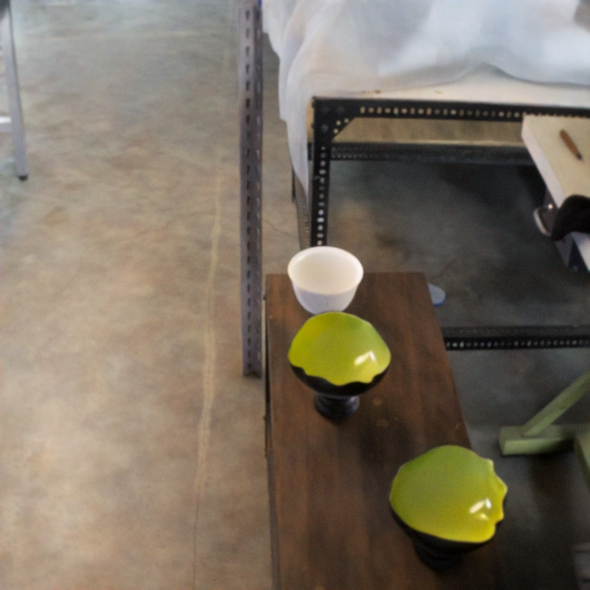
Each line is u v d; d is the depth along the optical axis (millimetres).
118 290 2645
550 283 2731
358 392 1478
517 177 3252
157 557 1898
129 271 2722
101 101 3672
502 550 1929
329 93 1888
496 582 1299
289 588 1289
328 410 1568
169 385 2330
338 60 1937
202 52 4101
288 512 1404
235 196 3080
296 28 2172
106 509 1996
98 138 3407
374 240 2888
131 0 4700
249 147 2033
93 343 2452
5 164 3243
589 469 2023
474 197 3124
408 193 3128
